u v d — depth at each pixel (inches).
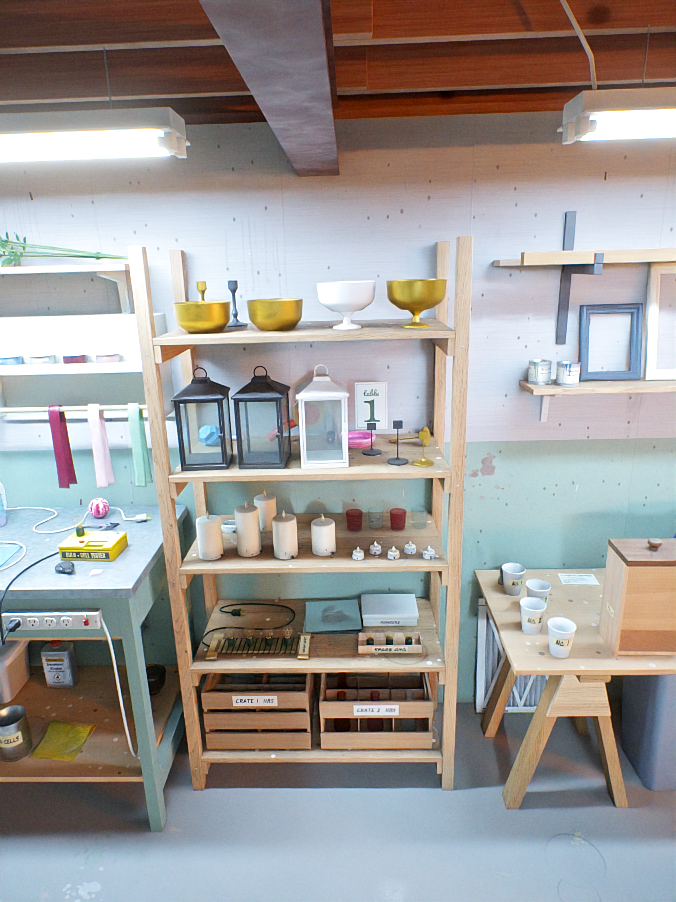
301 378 82.76
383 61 66.45
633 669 67.02
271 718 80.05
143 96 67.00
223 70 65.76
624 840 73.62
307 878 70.20
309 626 84.01
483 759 86.22
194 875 70.94
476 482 86.47
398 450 76.37
